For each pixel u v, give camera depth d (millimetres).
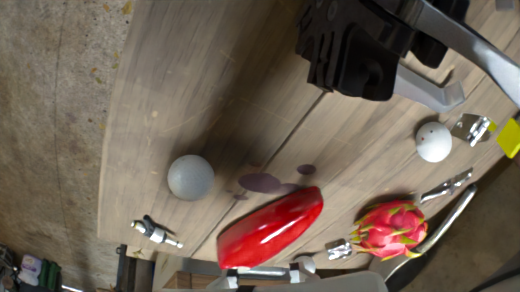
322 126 248
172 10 159
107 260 2358
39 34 796
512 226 340
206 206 321
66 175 1407
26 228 1878
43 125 1123
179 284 452
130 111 213
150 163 259
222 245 348
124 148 241
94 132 1209
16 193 1494
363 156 286
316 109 233
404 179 331
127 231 354
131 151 245
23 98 985
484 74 215
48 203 1602
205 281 482
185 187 227
